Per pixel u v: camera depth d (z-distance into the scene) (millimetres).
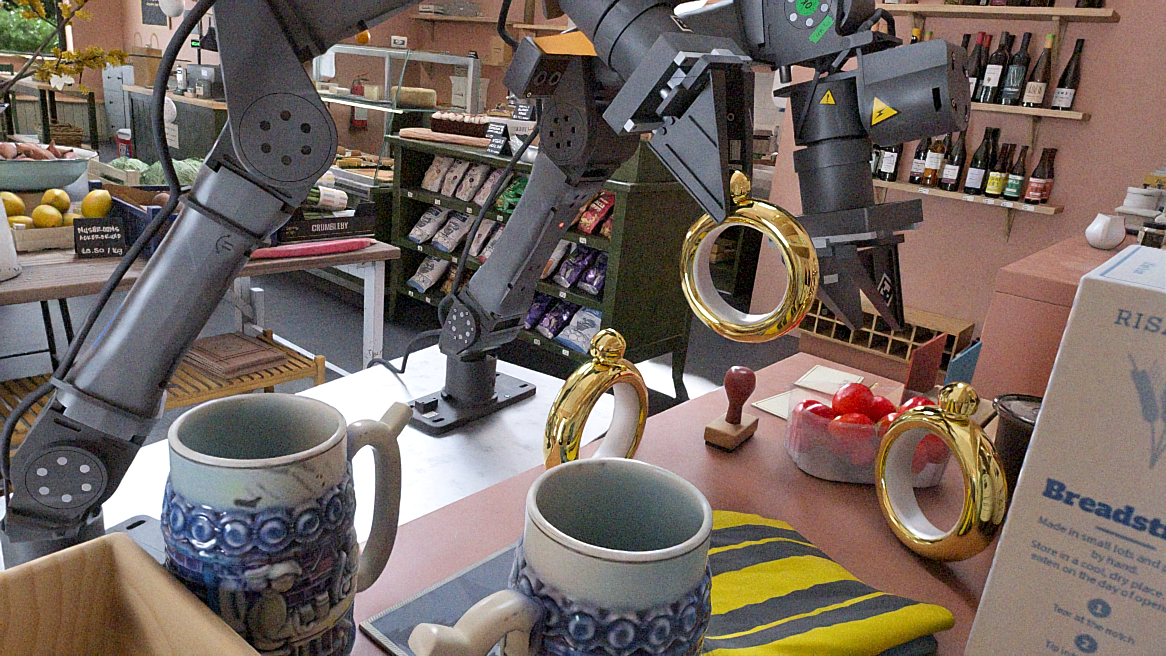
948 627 439
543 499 305
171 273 500
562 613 269
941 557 511
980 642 210
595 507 327
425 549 487
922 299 3959
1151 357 174
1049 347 1671
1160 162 3248
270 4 469
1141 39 3219
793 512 579
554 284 3250
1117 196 3363
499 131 3584
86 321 487
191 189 496
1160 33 3177
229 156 489
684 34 517
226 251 507
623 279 3012
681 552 265
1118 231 2152
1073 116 3232
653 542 328
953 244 3820
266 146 485
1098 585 189
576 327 3247
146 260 1801
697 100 530
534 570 279
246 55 461
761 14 614
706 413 743
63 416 502
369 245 2124
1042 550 196
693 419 726
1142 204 3001
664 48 499
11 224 1786
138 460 758
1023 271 1702
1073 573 192
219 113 4743
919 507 607
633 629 265
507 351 3704
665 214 3130
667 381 3543
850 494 616
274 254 1927
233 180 491
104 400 506
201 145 4915
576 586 266
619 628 264
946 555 507
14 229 1747
